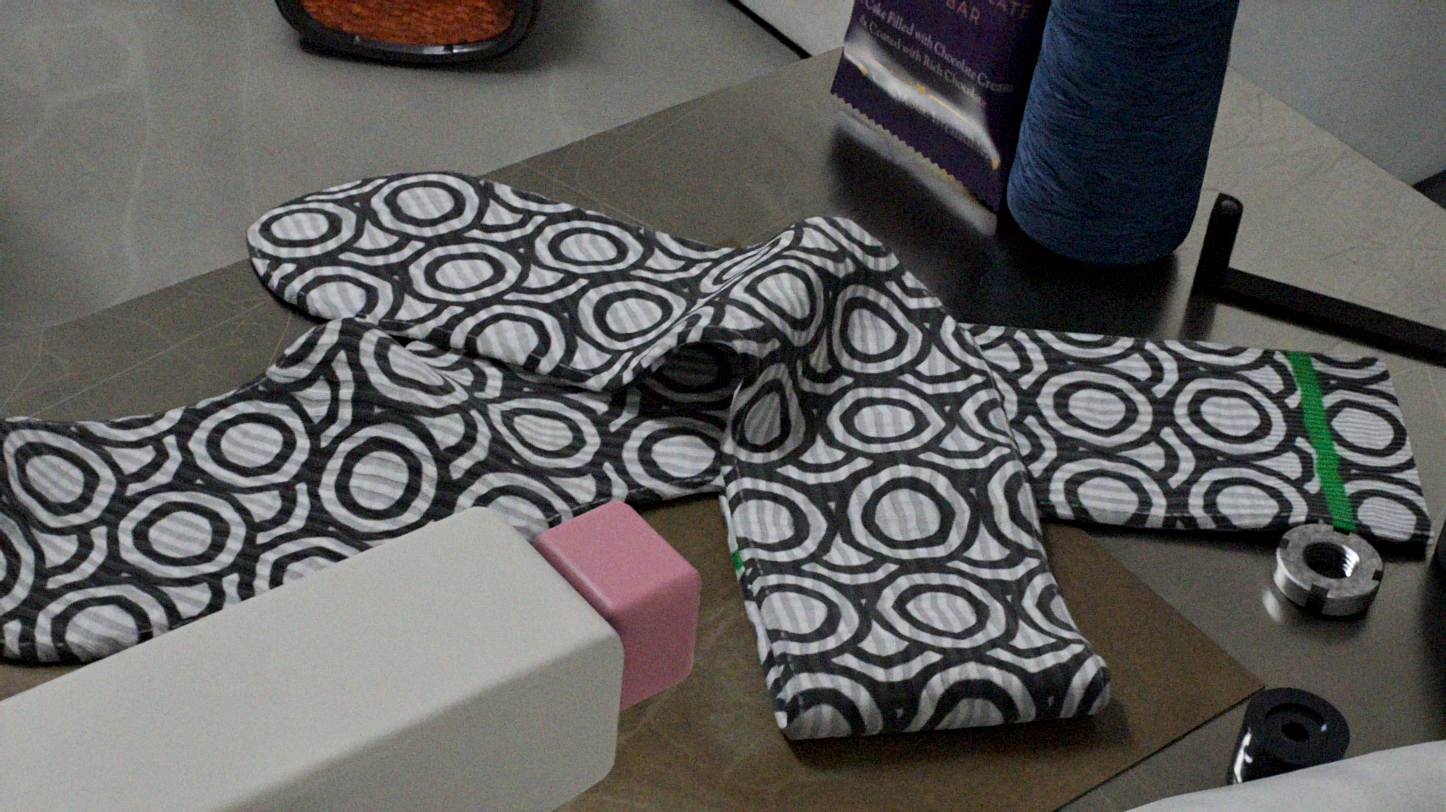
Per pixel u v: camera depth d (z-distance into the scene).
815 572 0.649
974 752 0.623
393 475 0.663
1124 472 0.701
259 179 2.300
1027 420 0.714
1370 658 0.662
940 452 0.685
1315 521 0.690
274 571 0.640
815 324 0.706
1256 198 0.815
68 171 2.282
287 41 2.471
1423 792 0.562
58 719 0.246
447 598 0.265
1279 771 0.611
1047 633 0.638
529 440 0.681
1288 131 0.846
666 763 0.611
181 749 0.245
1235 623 0.667
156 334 0.715
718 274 0.740
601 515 0.281
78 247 2.203
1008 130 0.779
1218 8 0.721
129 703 0.249
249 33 2.475
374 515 0.658
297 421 0.679
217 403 0.686
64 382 0.696
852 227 0.742
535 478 0.669
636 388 0.707
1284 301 0.770
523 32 2.425
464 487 0.660
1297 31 2.142
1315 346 0.760
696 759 0.613
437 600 0.264
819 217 0.742
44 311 2.134
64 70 2.399
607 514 0.282
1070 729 0.632
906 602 0.642
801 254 0.718
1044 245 0.772
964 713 0.619
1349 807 0.554
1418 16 2.254
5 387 0.692
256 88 2.406
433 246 0.749
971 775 0.617
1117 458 0.705
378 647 0.258
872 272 0.737
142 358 0.706
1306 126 0.850
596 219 0.766
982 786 0.615
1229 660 0.655
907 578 0.651
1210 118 0.750
